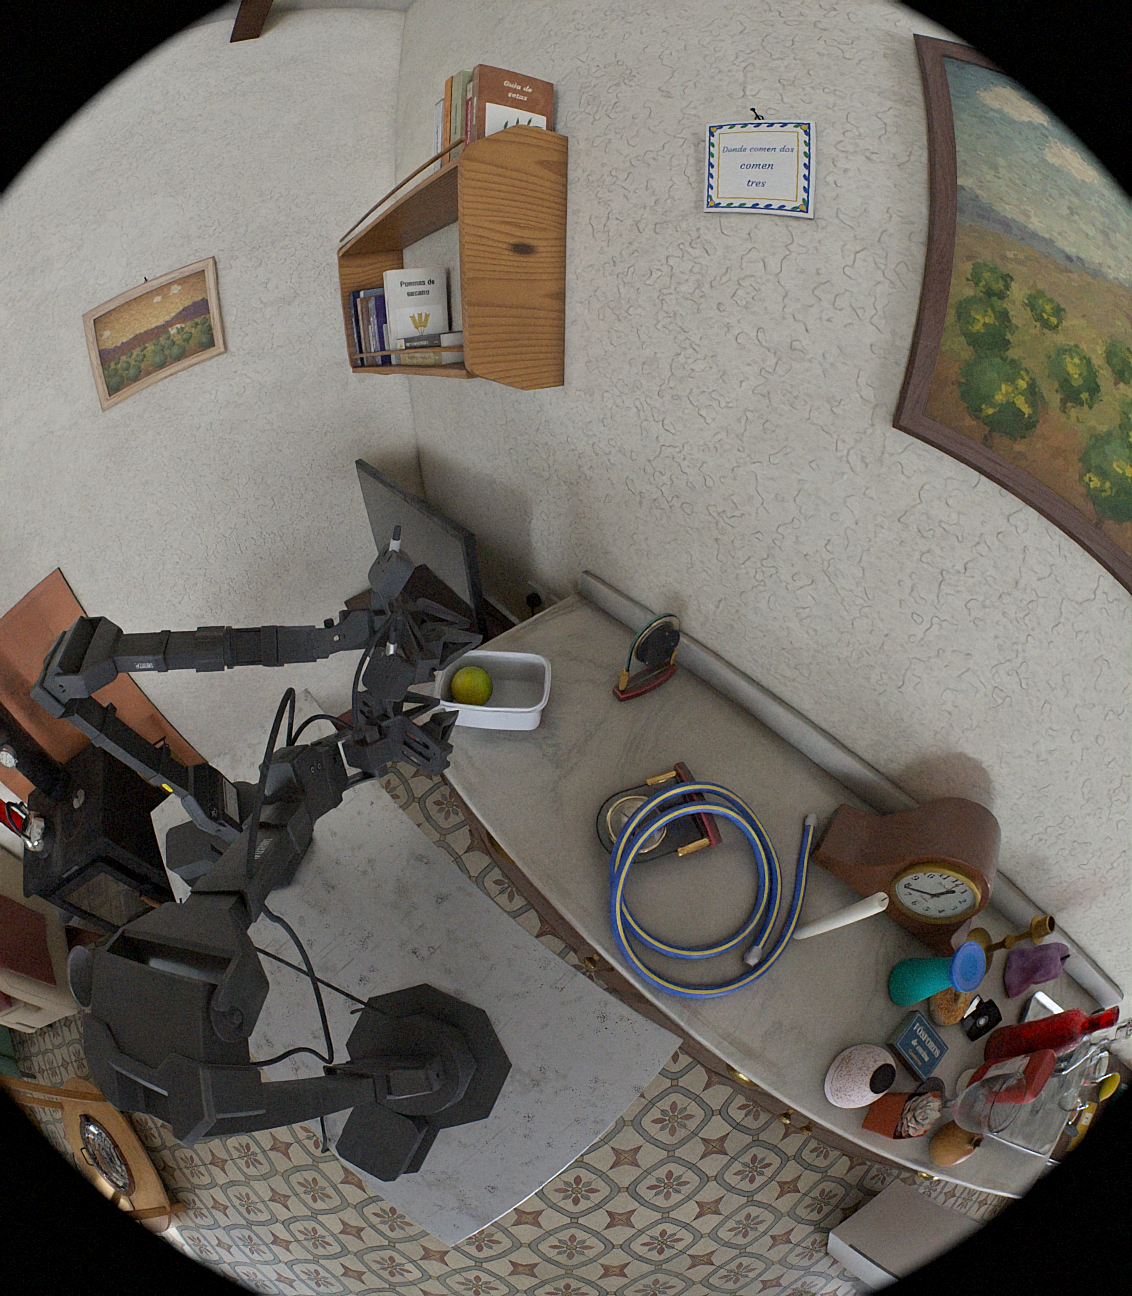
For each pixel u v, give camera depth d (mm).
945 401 251
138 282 342
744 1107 623
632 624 826
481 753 625
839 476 403
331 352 886
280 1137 398
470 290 449
